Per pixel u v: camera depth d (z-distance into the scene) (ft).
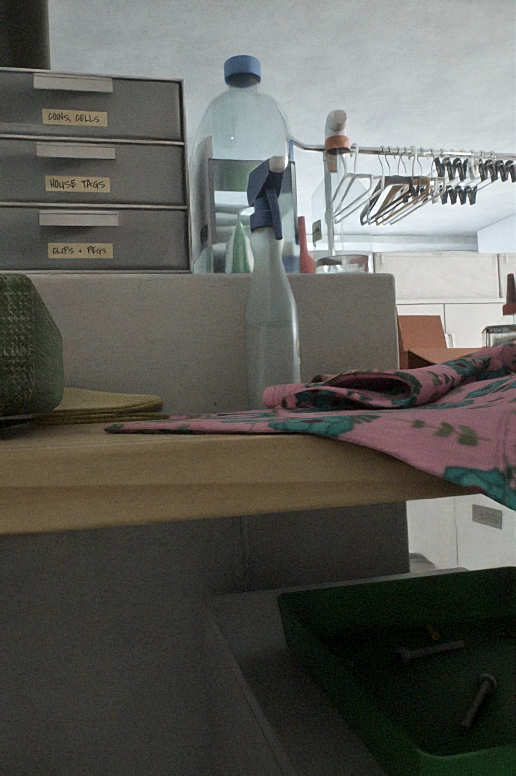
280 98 8.496
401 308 8.140
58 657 2.430
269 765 1.441
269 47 7.247
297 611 1.882
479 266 8.474
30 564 2.417
